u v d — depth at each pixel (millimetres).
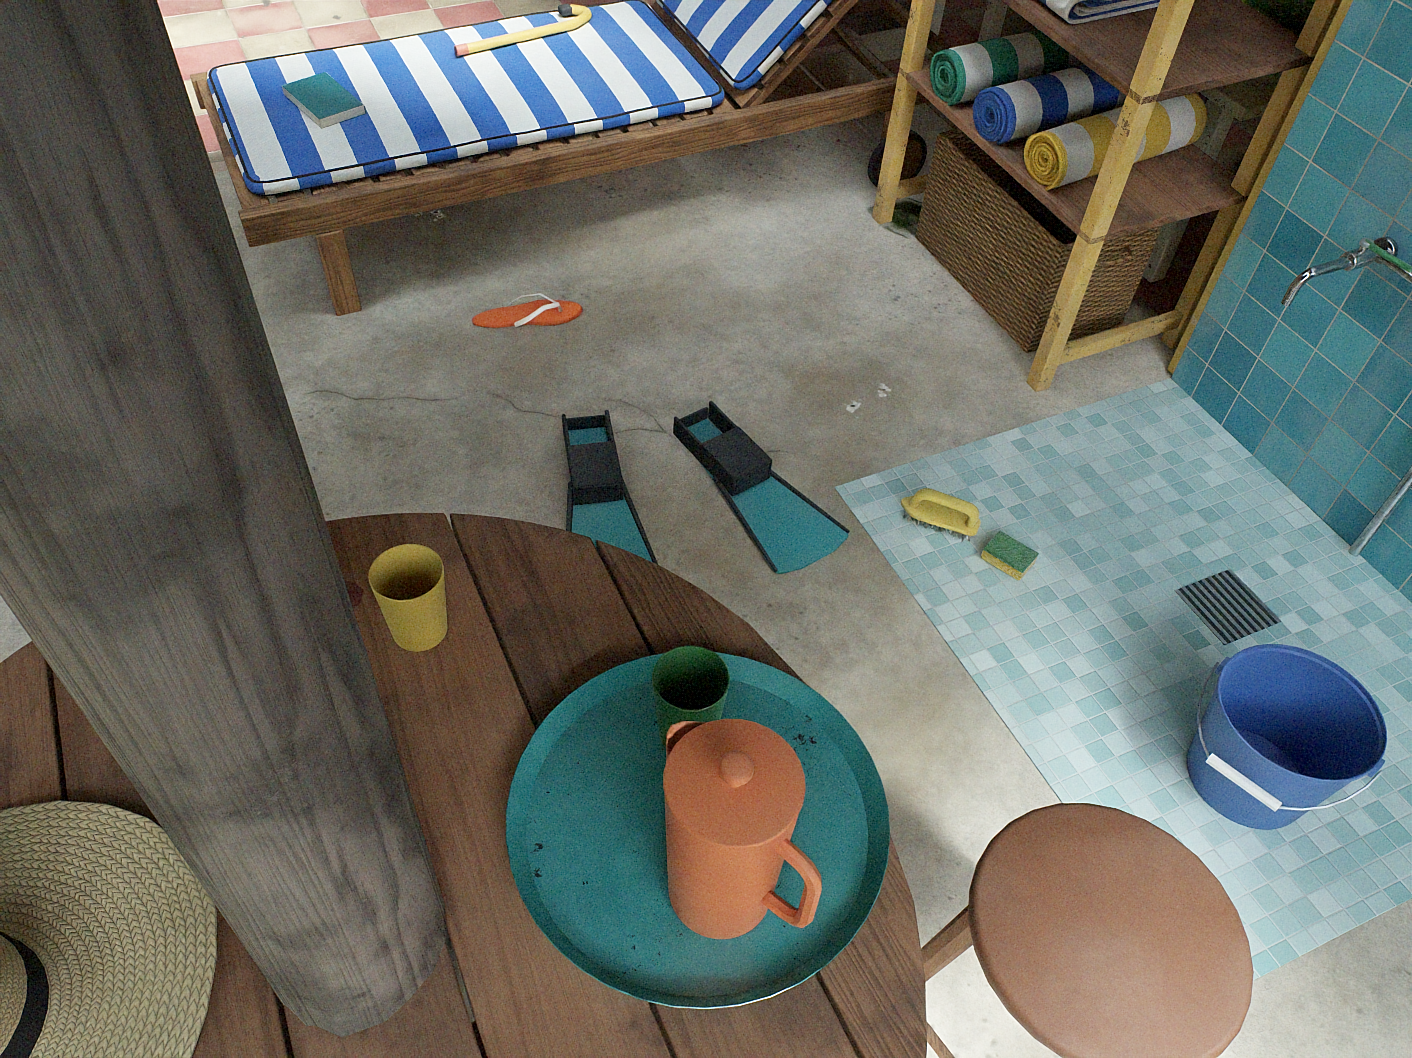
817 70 3554
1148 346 2747
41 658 1190
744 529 2320
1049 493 2414
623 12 3019
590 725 1159
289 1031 964
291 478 564
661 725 1112
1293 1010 1742
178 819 684
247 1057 949
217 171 3067
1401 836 1932
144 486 484
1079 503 2398
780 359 2665
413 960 951
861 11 3333
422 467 2396
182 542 514
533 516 2320
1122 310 2752
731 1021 981
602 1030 972
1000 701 2071
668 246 2934
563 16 2986
